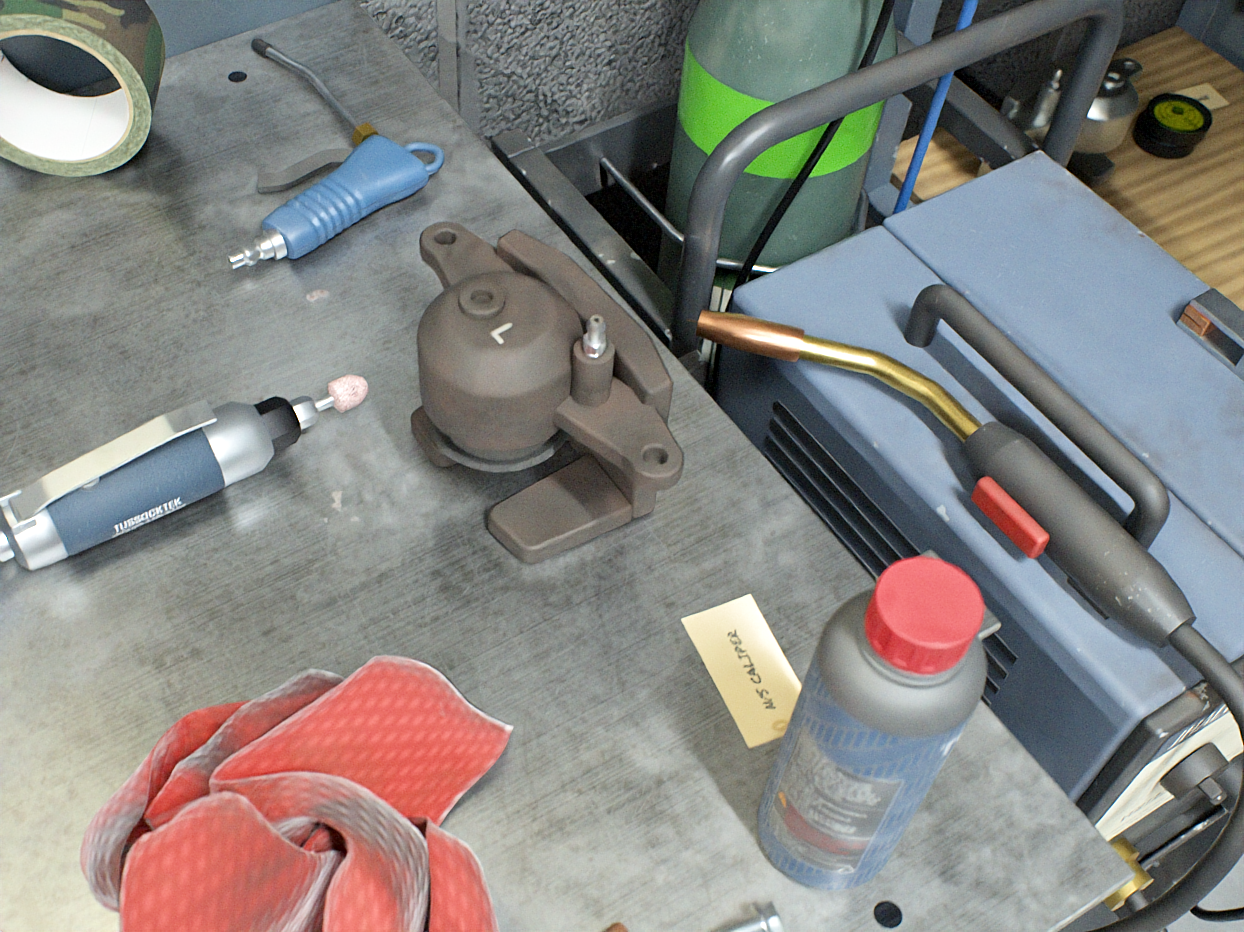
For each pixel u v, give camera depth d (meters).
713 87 0.940
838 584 0.668
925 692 0.460
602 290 0.644
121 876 0.533
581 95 1.143
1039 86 1.274
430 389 0.616
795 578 0.670
